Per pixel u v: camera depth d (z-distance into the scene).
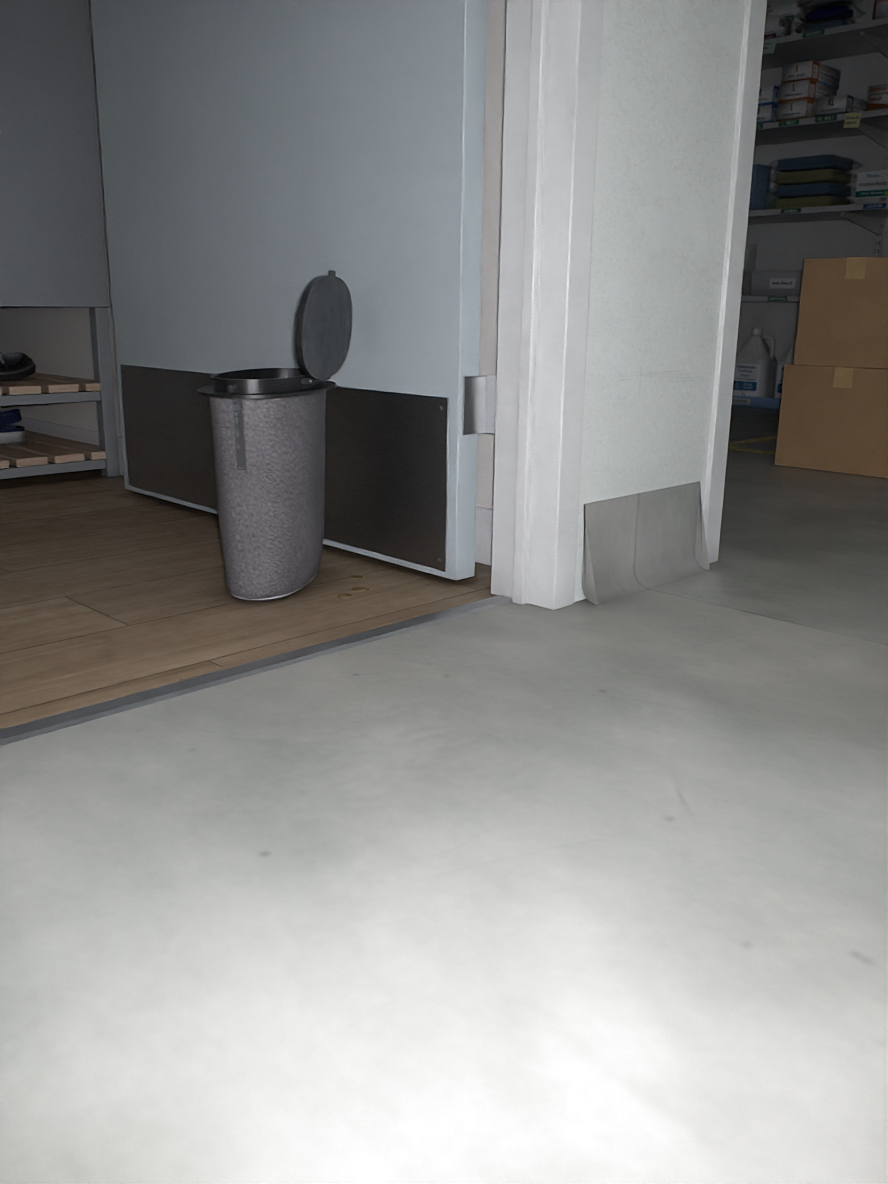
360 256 1.511
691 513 1.592
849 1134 0.510
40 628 1.278
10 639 1.235
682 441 1.538
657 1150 0.499
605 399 1.384
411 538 1.540
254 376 1.507
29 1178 0.478
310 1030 0.578
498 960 0.642
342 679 1.120
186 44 1.732
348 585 1.494
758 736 0.985
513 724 1.005
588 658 1.198
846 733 0.995
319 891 0.715
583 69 1.212
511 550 1.419
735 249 1.520
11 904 0.694
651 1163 0.491
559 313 1.287
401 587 1.487
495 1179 0.481
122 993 0.607
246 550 1.367
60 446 2.460
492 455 1.588
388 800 0.847
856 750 0.957
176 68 1.766
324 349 1.384
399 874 0.737
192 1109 0.520
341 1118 0.516
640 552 1.514
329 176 1.529
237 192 1.703
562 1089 0.537
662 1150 0.499
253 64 1.612
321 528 1.498
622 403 1.413
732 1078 0.546
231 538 1.372
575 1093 0.534
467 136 1.332
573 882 0.730
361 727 0.993
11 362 2.350
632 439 1.447
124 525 1.873
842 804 0.851
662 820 0.821
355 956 0.644
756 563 1.659
